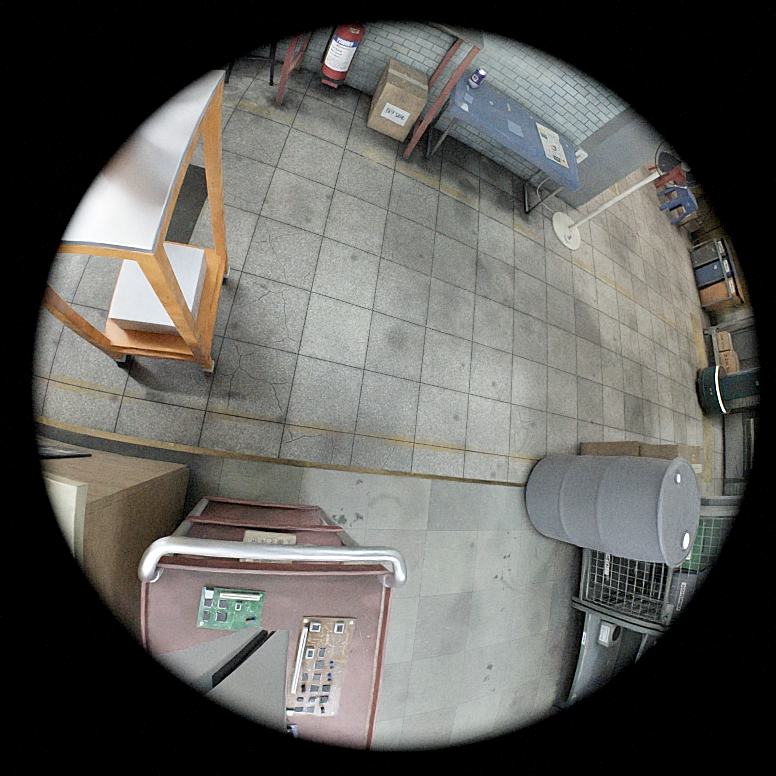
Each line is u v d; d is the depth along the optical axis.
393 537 1.390
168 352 0.956
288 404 1.295
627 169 2.014
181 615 0.433
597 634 1.676
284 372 1.309
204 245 1.246
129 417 1.046
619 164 1.993
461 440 1.623
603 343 2.309
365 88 1.721
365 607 0.557
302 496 1.260
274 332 1.317
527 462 1.789
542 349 1.993
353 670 0.526
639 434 2.349
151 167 0.399
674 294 3.133
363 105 1.724
